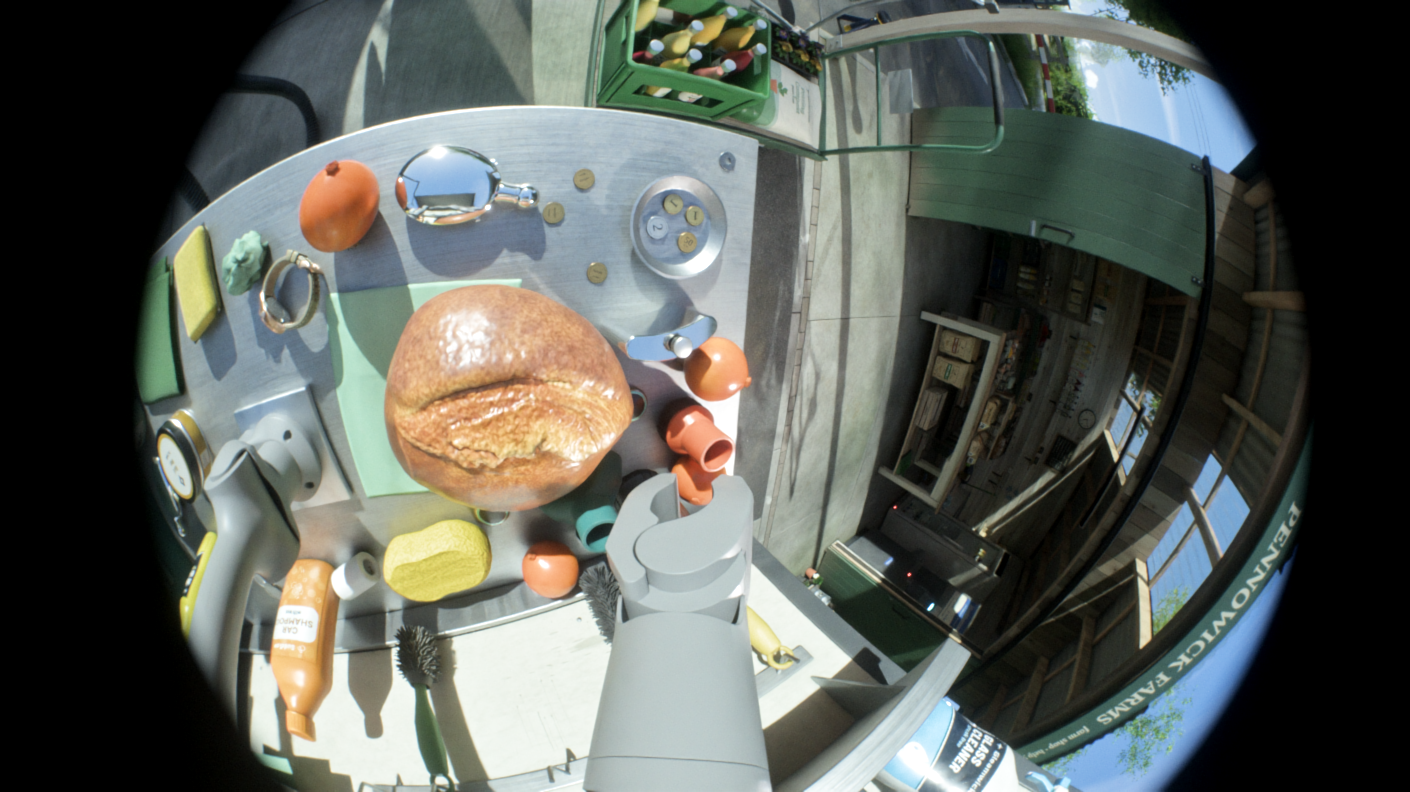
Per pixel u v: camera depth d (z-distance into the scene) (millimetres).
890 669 317
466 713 202
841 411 2418
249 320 87
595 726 76
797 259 1622
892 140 1661
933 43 1481
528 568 343
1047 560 2947
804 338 1873
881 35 866
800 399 2062
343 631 193
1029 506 3674
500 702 234
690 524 170
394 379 164
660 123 283
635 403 400
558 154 245
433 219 189
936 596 3153
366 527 236
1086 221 992
